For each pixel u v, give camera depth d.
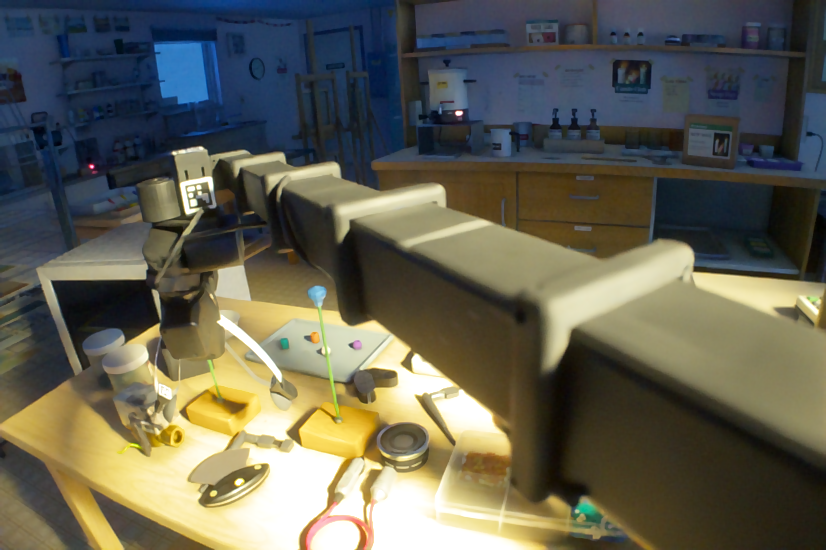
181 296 0.469
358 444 0.692
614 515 0.104
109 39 4.328
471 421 0.771
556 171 1.927
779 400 0.073
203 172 0.494
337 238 0.202
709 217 2.323
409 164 2.133
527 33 2.170
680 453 0.084
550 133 2.178
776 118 2.037
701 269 2.253
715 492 0.079
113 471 0.676
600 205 1.953
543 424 0.111
